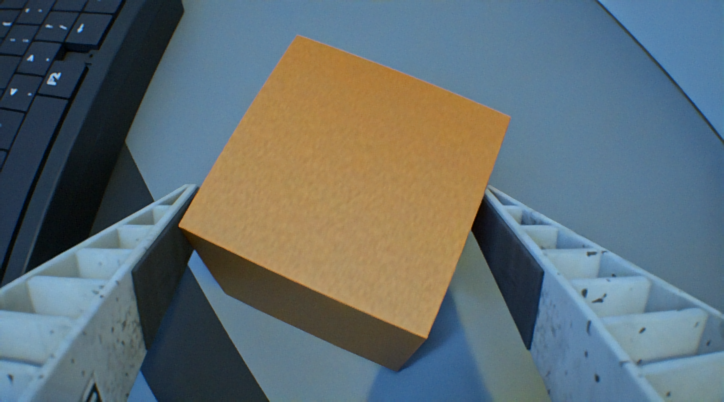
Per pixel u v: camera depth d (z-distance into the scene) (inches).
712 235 8.77
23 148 7.09
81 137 7.37
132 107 8.86
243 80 9.46
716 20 8.28
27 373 2.76
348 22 10.06
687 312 3.59
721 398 3.07
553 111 9.54
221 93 9.33
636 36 10.37
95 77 7.64
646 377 2.92
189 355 7.61
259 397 7.44
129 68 8.39
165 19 9.25
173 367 7.52
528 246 4.89
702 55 9.04
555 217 8.74
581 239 5.02
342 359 7.73
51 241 7.02
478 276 8.30
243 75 9.50
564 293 4.01
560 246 5.32
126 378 4.03
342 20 10.08
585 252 4.75
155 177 8.67
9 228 6.61
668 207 8.93
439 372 7.72
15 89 7.49
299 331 7.86
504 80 9.73
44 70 7.64
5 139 7.14
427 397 7.57
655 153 9.35
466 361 7.80
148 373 7.46
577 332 3.73
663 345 3.62
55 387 2.81
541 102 9.60
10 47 7.82
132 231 5.15
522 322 4.86
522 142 9.25
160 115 9.12
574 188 8.96
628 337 3.57
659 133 9.53
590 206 8.85
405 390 7.60
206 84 9.40
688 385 2.98
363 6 10.24
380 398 7.54
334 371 7.66
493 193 6.53
